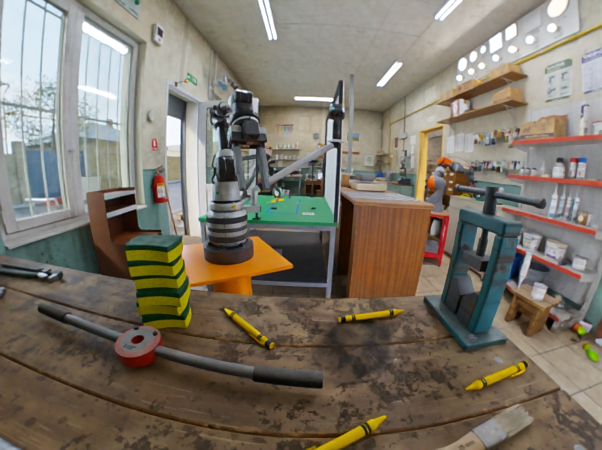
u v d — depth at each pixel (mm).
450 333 346
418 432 184
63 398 169
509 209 1862
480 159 2654
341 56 3407
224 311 415
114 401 191
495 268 289
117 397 195
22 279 381
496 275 291
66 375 199
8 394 146
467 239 386
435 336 344
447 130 3428
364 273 1635
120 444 145
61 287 391
